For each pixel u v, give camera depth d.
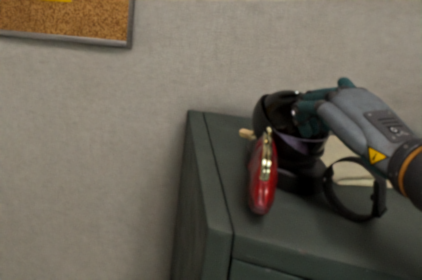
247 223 0.471
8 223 1.088
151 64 0.822
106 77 0.869
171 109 0.826
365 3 0.652
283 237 0.448
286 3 0.697
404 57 0.647
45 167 0.993
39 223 1.043
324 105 0.425
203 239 0.485
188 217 0.652
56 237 1.031
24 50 0.939
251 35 0.732
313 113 0.445
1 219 1.095
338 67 0.688
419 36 0.633
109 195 0.936
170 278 0.893
